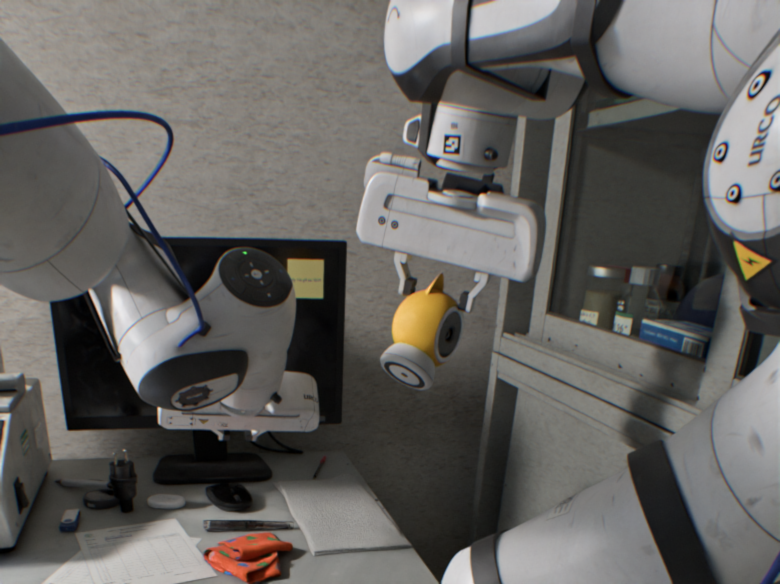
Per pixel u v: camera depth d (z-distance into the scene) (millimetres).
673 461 402
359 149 1205
